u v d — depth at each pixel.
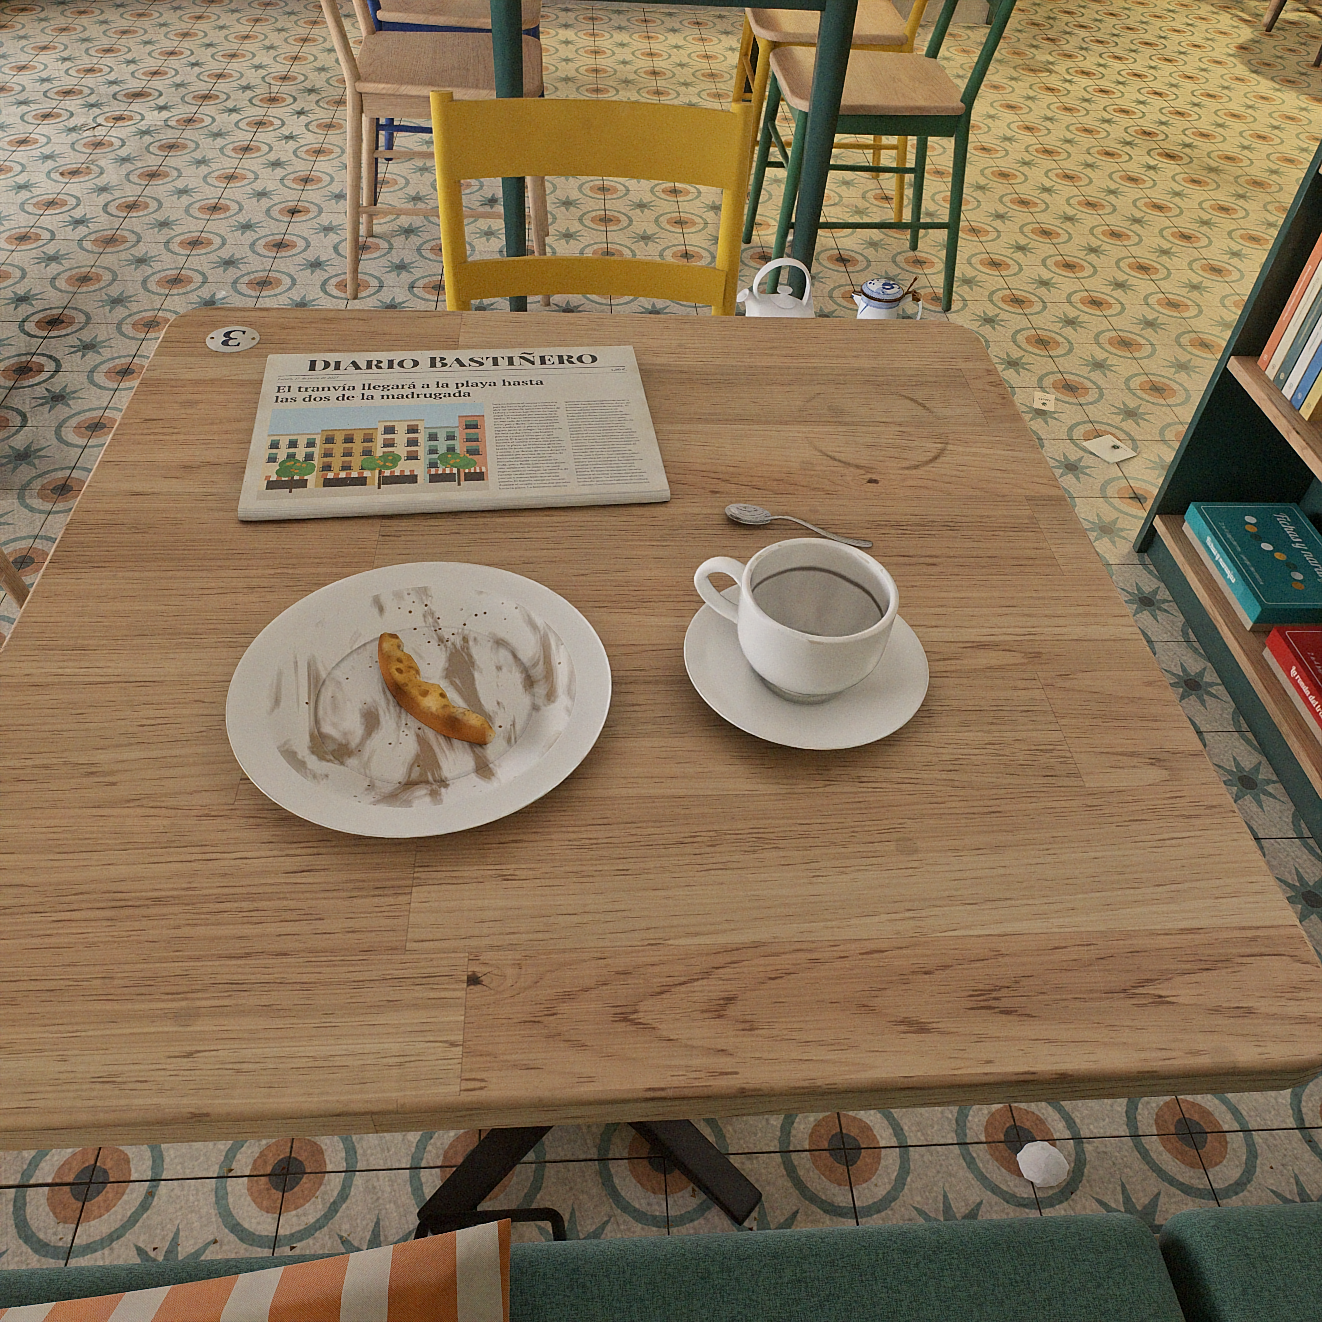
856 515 0.769
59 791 0.563
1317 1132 1.241
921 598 0.710
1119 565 1.954
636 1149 1.184
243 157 3.013
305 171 2.971
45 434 2.048
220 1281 0.604
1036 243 2.912
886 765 0.607
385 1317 0.575
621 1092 0.469
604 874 0.546
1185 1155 1.214
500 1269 0.622
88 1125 0.450
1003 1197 1.171
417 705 0.595
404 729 0.598
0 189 2.782
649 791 0.585
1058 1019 0.504
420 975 0.502
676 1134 1.155
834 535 0.746
